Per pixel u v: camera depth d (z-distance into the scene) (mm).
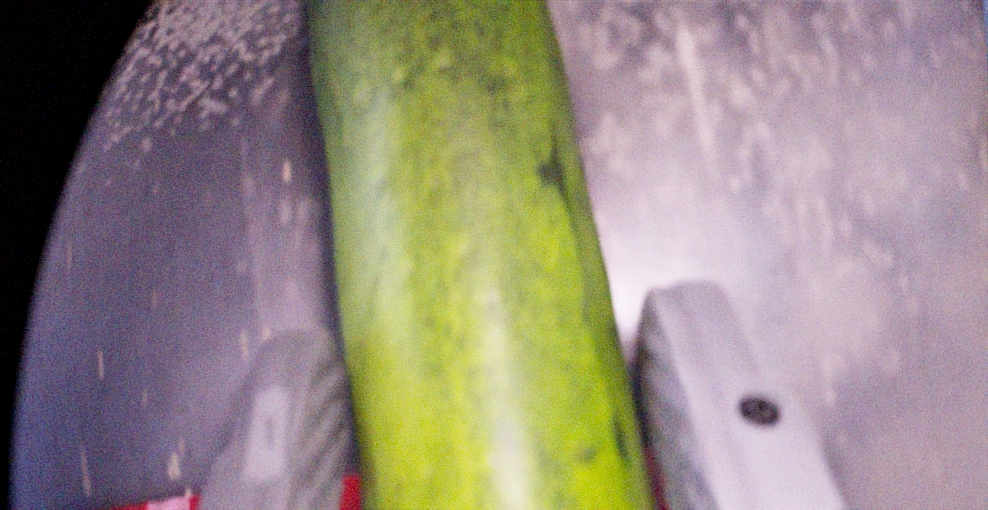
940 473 156
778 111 131
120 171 78
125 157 78
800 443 73
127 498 90
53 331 76
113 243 81
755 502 68
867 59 136
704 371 79
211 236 92
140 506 90
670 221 127
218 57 84
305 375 67
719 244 131
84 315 80
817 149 135
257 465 57
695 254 129
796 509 67
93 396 84
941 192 147
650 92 121
